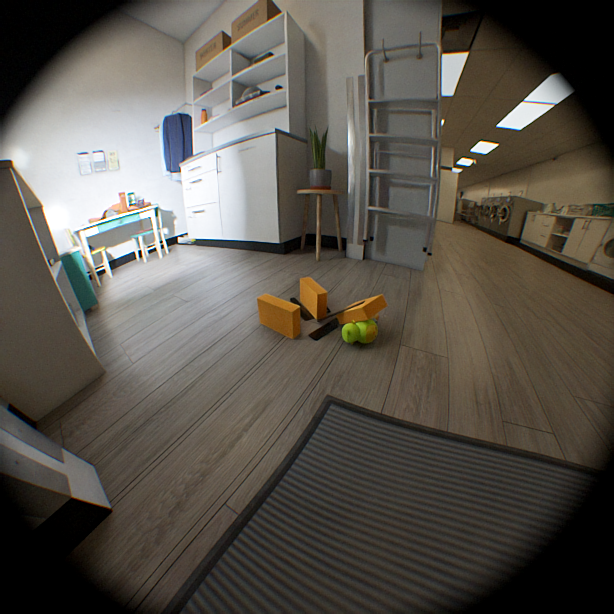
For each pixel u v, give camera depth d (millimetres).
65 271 623
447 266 1334
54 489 114
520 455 223
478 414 348
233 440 365
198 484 267
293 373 540
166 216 2005
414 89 659
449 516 182
